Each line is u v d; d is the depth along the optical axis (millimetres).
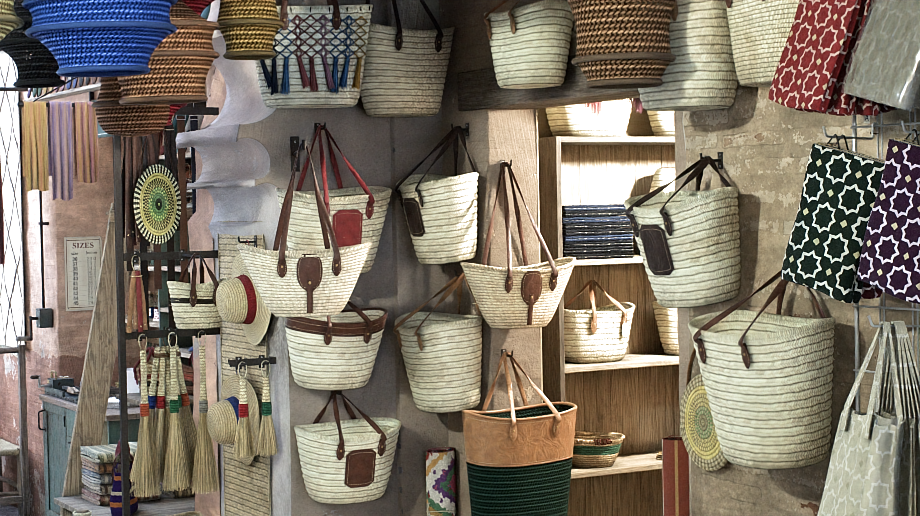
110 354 7490
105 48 4484
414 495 6177
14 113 10453
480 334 5892
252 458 6186
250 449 5966
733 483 4547
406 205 5957
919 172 3547
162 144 9509
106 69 4494
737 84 4466
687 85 4320
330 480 5854
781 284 4189
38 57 5695
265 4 5276
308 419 6012
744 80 4121
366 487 5902
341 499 5878
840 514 3615
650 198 4496
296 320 5785
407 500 6164
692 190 4666
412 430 6169
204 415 6421
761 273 4414
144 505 7149
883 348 3598
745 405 4118
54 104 7370
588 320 6310
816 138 4220
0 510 10728
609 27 4212
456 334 5825
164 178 6316
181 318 6222
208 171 6452
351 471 5856
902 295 3543
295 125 5967
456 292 6154
